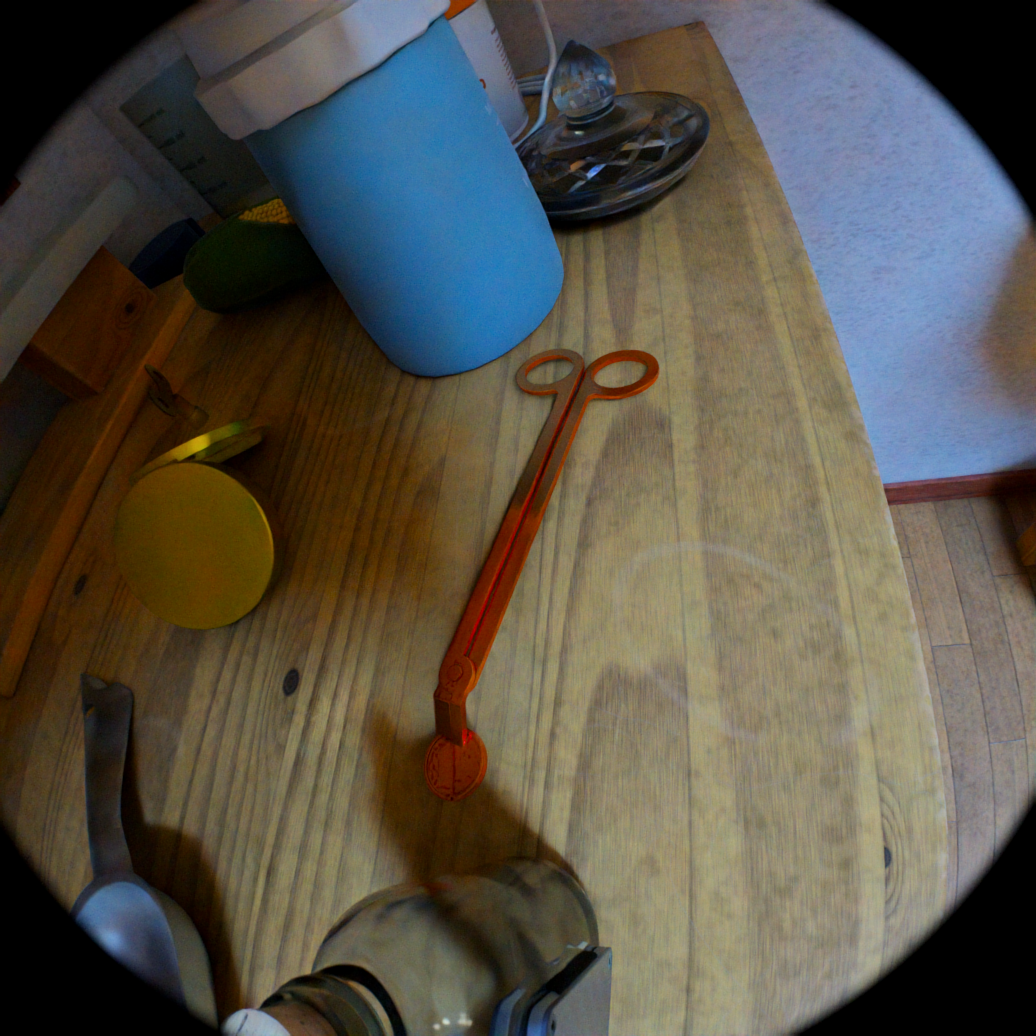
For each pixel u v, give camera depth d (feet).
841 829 0.379
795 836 0.389
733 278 0.697
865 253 1.733
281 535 0.714
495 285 0.697
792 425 0.563
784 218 0.718
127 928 0.528
